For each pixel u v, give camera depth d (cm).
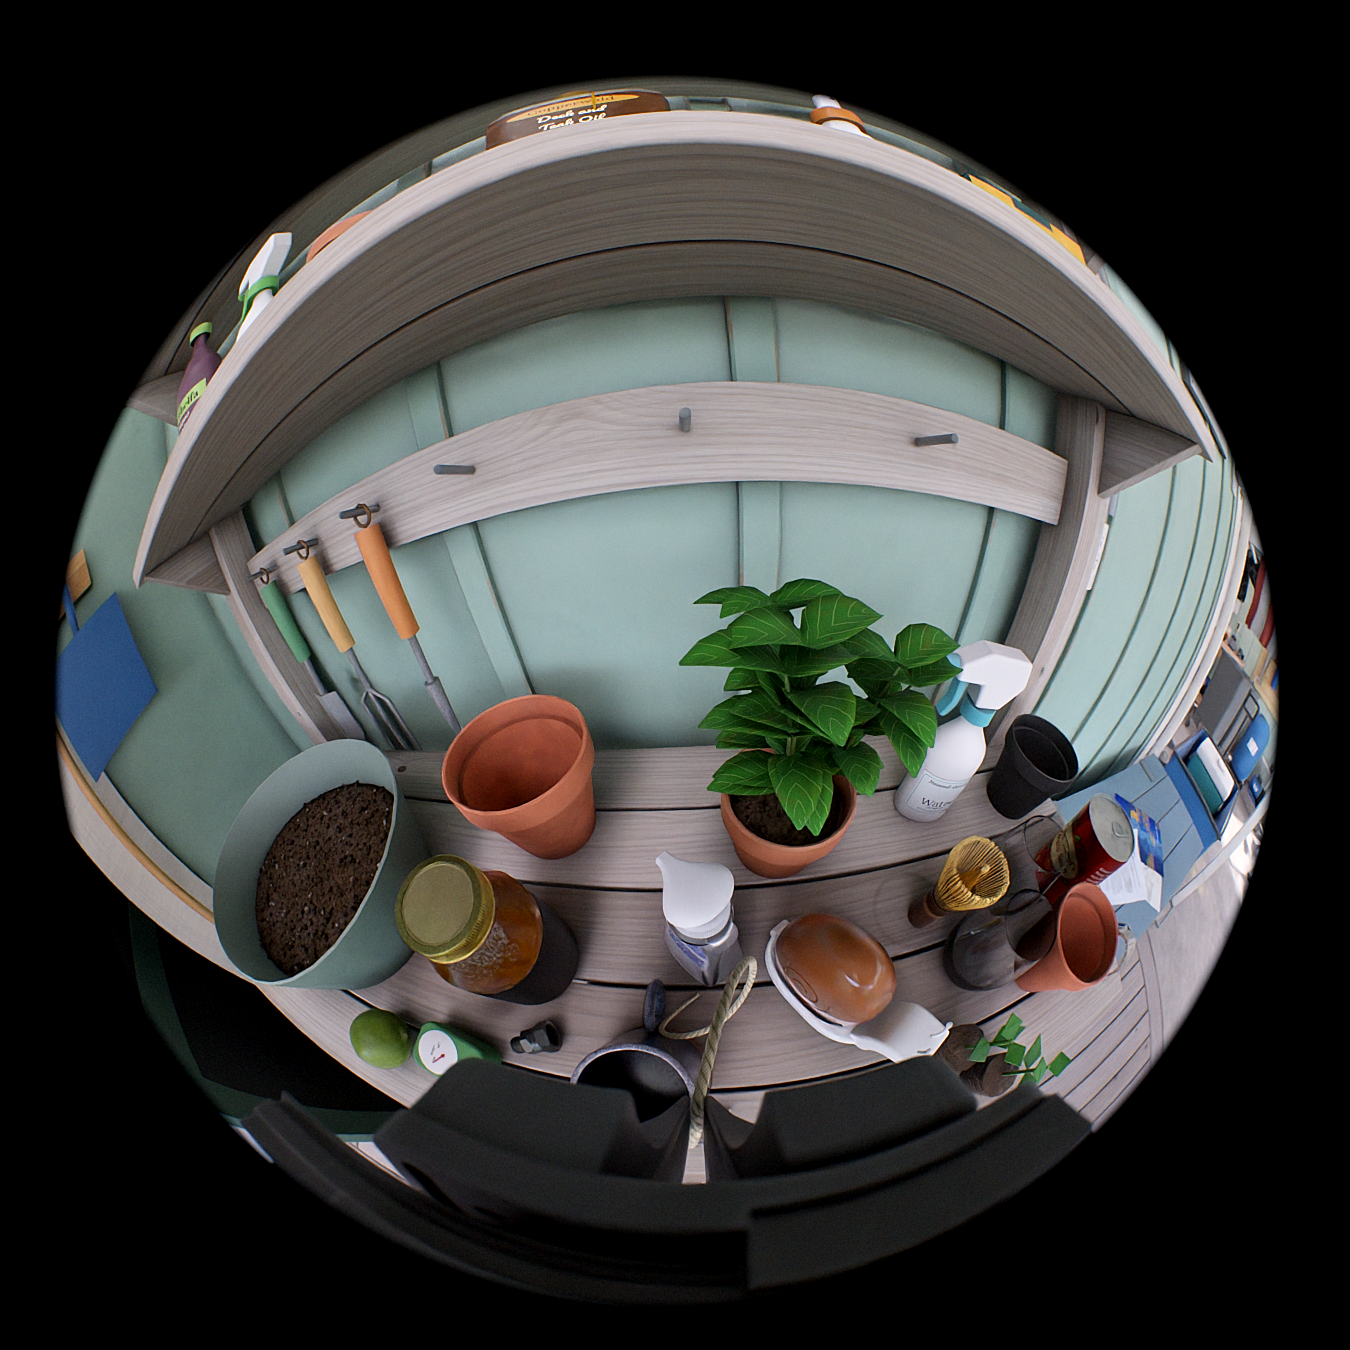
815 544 32.1
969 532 28.7
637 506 30.7
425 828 39.1
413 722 50.8
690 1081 12.4
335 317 5.6
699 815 38.7
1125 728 49.0
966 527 28.4
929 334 16.2
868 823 34.6
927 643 17.2
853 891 29.1
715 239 8.7
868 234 5.4
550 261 9.2
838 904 28.5
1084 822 17.8
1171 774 41.6
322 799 34.6
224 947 10.3
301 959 17.5
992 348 12.5
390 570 26.6
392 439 24.2
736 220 6.6
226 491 13.8
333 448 23.1
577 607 37.7
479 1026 21.0
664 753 46.4
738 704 20.4
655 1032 18.3
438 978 24.3
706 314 18.9
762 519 29.9
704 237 8.3
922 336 16.6
